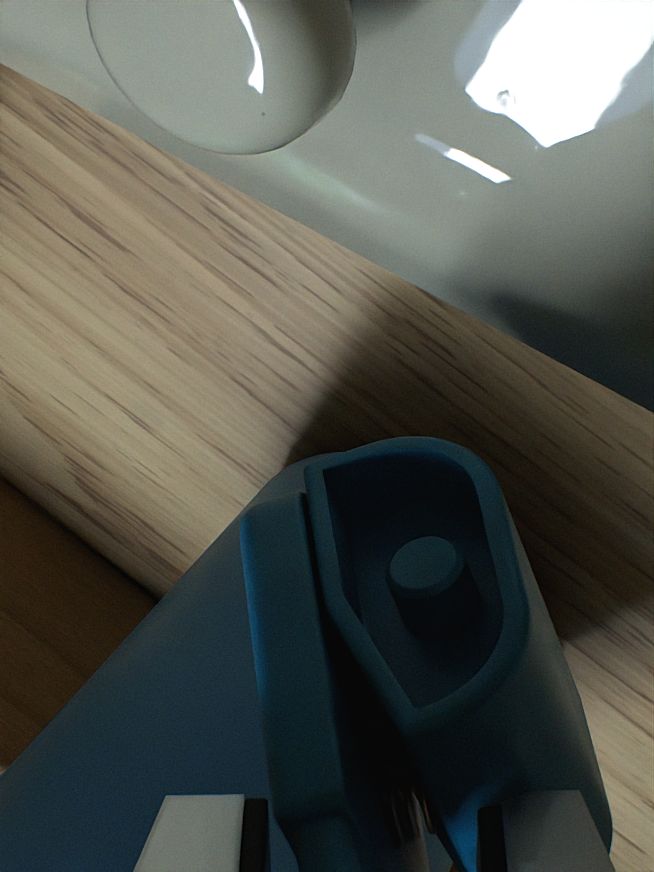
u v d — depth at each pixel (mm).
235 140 179
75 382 349
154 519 363
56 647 364
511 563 180
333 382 319
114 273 327
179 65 176
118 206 317
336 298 307
